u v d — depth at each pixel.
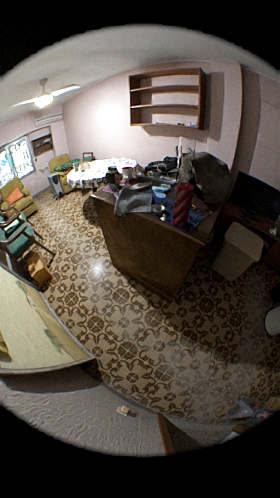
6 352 0.209
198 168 0.706
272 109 0.441
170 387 0.664
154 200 0.804
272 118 0.539
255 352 0.728
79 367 0.715
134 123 1.542
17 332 0.418
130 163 1.970
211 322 1.076
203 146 1.415
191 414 0.386
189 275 1.462
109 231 1.071
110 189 0.930
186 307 1.213
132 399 0.578
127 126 1.784
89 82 1.127
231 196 1.415
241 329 0.960
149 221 0.713
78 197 2.760
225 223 1.515
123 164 1.944
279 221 1.271
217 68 0.378
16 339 0.361
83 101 1.669
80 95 1.552
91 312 1.178
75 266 1.551
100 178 1.570
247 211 1.441
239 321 1.026
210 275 1.445
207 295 1.282
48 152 2.758
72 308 1.188
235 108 0.732
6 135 1.263
